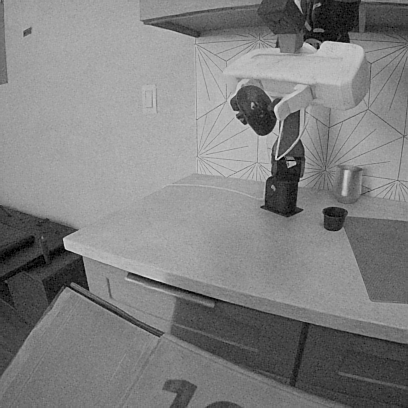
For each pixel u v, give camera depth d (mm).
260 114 330
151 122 1252
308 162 1011
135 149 1333
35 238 1532
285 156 783
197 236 703
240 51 993
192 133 1182
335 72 297
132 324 347
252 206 876
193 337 622
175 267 580
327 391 511
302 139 996
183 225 761
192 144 1198
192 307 595
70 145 1520
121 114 1309
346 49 310
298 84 326
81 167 1529
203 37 1032
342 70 294
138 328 341
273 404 253
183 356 305
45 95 1503
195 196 964
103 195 1514
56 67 1407
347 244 648
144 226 757
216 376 284
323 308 454
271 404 253
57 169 1628
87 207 1601
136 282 609
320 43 363
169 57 1122
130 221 787
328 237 683
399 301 445
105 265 679
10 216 1813
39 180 1744
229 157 1139
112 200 1495
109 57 1245
